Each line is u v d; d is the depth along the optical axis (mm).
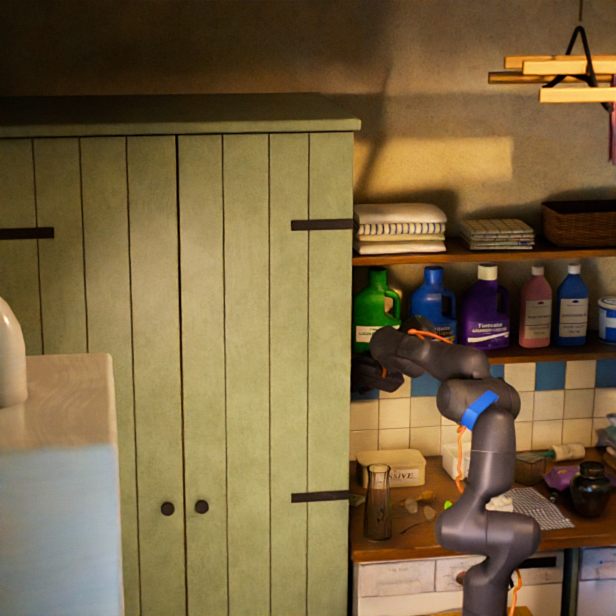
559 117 4046
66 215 3279
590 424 4324
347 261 3426
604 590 3831
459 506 3195
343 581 3664
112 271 3334
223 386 3460
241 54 3842
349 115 3385
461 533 3171
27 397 1838
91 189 3272
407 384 4183
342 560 3647
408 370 3640
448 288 4132
